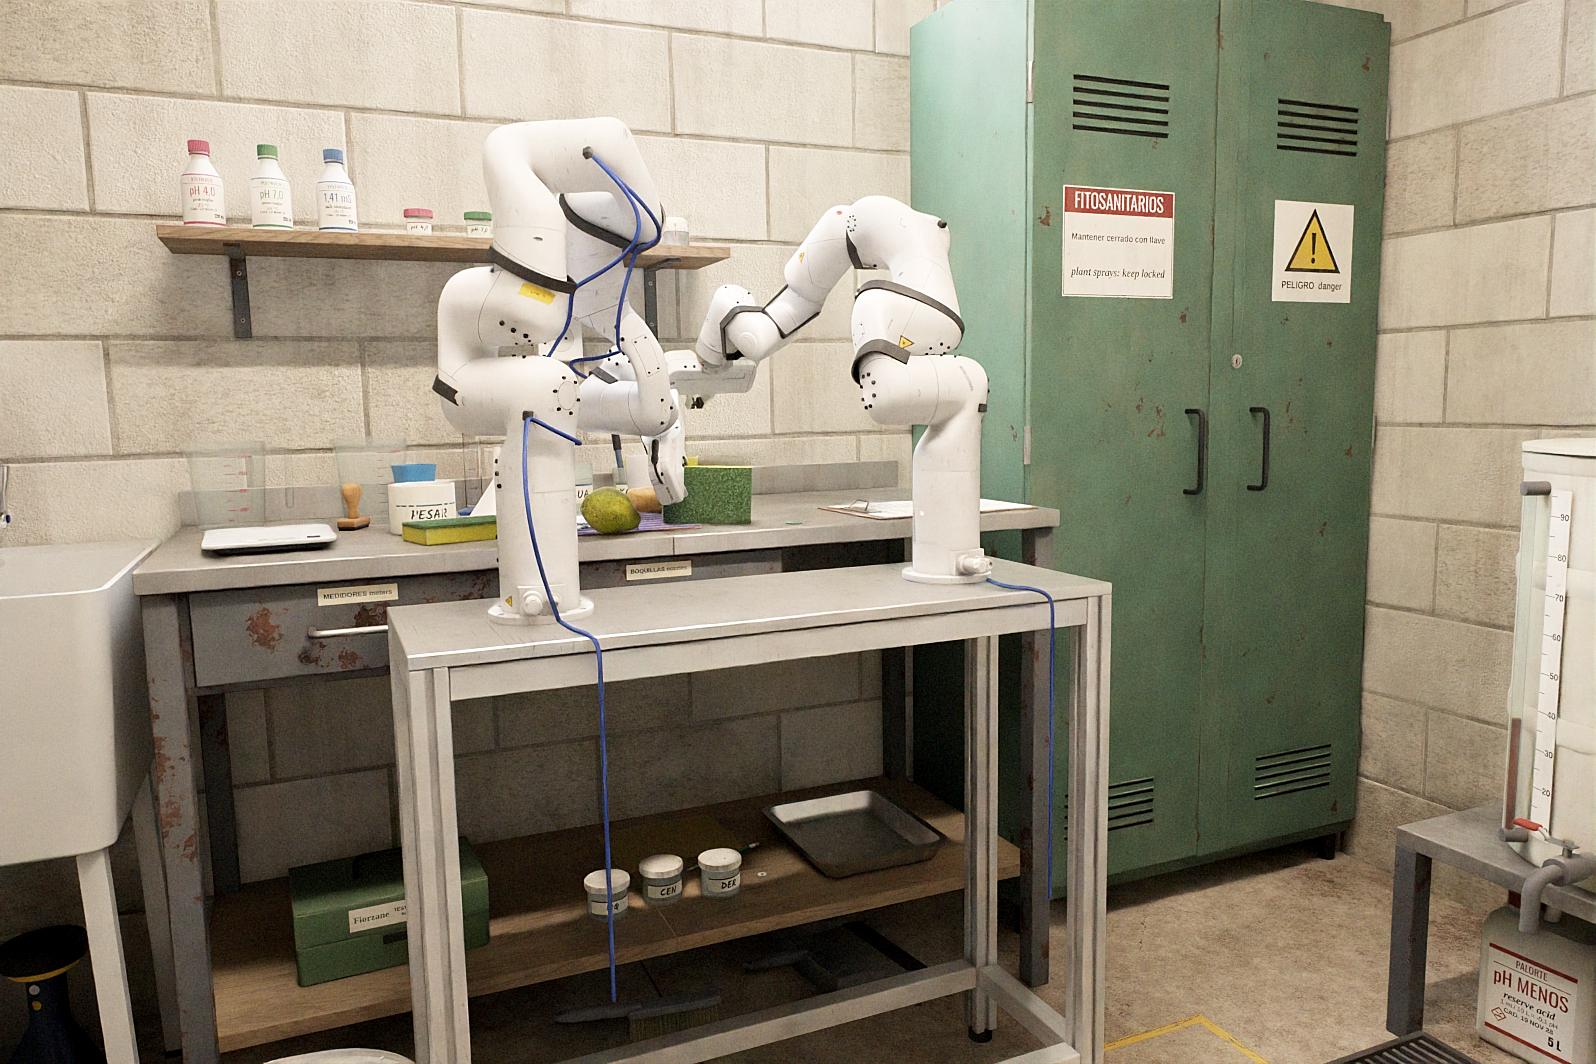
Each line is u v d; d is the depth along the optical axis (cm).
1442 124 226.7
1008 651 218.8
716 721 238.3
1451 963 210.4
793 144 231.4
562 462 132.0
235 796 201.6
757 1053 185.5
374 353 203.0
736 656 131.4
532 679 121.8
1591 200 201.4
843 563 240.3
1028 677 198.3
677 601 144.8
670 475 164.7
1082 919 157.6
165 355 189.7
